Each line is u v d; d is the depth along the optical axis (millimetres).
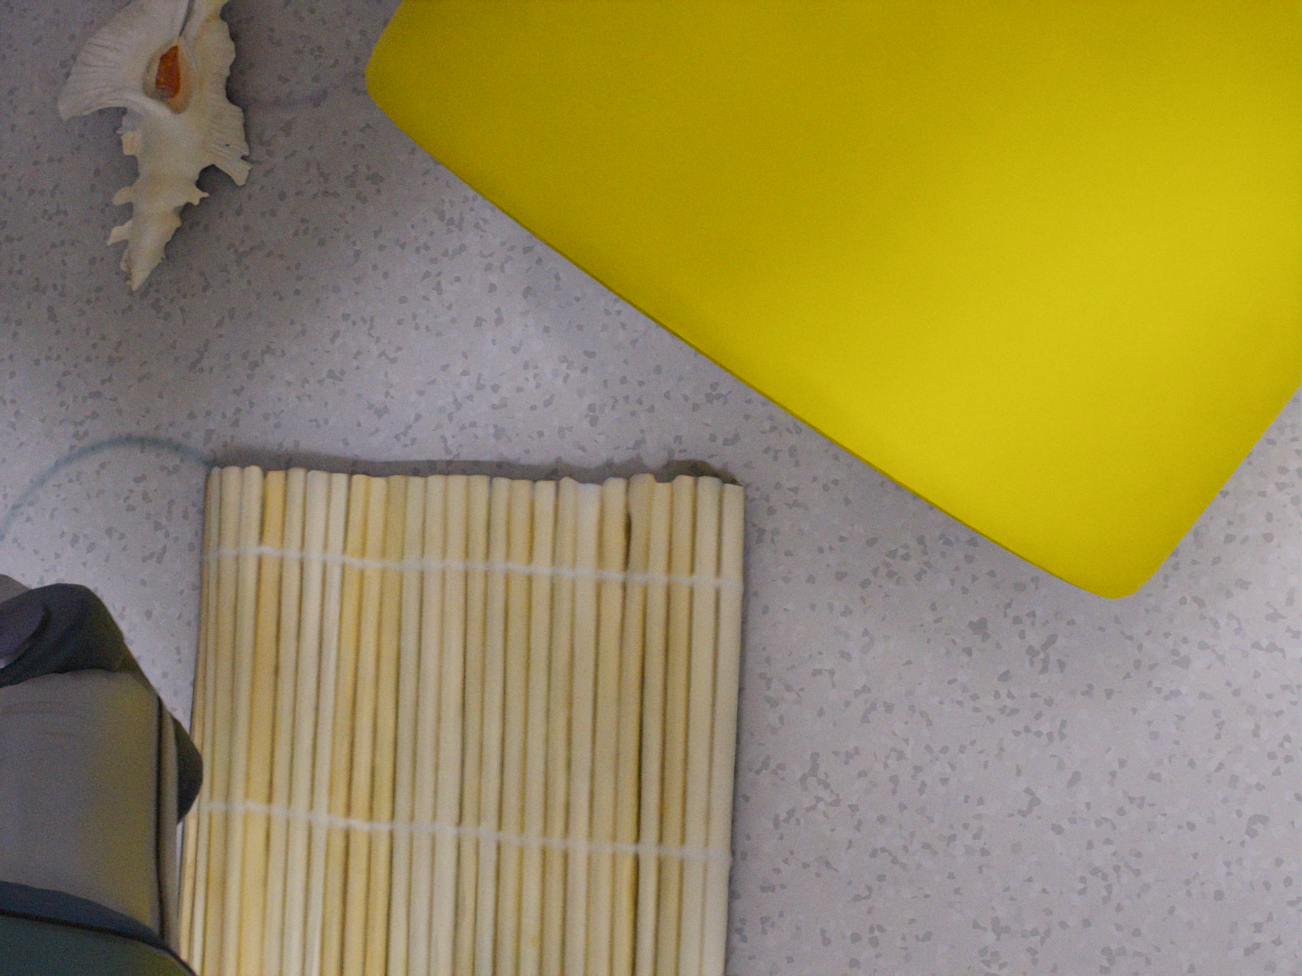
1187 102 291
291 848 451
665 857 426
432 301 472
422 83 323
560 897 433
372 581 455
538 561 443
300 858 451
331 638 455
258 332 484
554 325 463
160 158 480
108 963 116
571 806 435
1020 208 292
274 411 480
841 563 435
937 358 297
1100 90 288
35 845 138
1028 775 417
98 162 505
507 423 462
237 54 498
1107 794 412
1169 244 298
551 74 305
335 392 476
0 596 179
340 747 451
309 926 448
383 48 341
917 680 427
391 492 457
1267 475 413
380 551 456
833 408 298
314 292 481
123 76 481
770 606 438
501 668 443
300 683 455
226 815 456
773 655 437
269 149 491
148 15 484
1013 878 415
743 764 435
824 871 426
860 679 430
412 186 478
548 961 431
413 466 467
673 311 297
